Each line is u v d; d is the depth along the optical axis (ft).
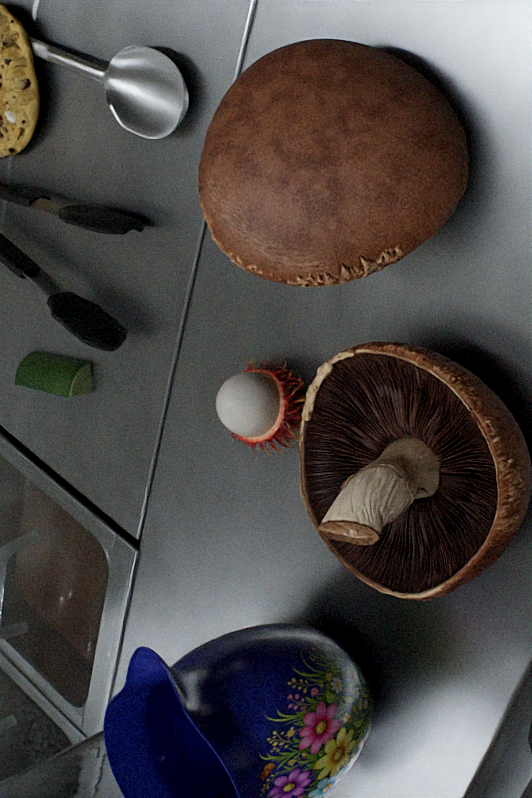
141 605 2.219
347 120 1.388
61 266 2.162
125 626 2.274
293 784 1.589
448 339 1.580
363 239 1.408
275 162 1.403
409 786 1.815
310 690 1.643
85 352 2.165
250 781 1.525
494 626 1.627
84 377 2.149
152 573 2.170
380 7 1.529
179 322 1.960
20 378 2.237
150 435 2.081
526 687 1.630
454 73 1.473
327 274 1.445
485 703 1.667
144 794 1.726
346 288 1.688
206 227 1.868
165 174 1.906
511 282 1.487
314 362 1.764
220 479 1.974
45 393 2.289
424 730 1.766
